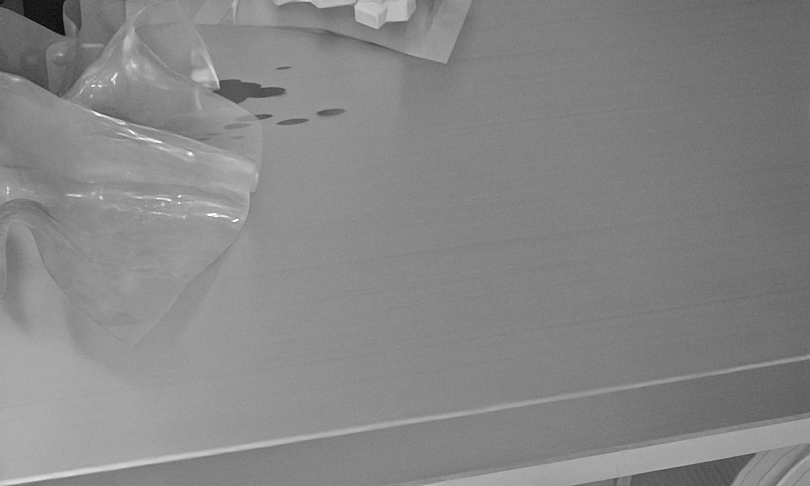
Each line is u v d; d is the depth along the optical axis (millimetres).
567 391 555
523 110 678
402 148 654
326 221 617
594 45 718
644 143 665
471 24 726
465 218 622
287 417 539
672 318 585
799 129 678
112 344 561
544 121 673
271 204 623
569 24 730
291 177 636
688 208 634
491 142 660
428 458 555
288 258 600
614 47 718
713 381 569
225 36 709
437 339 571
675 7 746
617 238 618
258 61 696
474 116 673
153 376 550
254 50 702
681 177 649
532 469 604
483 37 718
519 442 562
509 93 687
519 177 643
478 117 672
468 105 678
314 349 564
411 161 647
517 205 630
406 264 600
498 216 624
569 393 555
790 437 633
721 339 578
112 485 524
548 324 580
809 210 637
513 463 569
